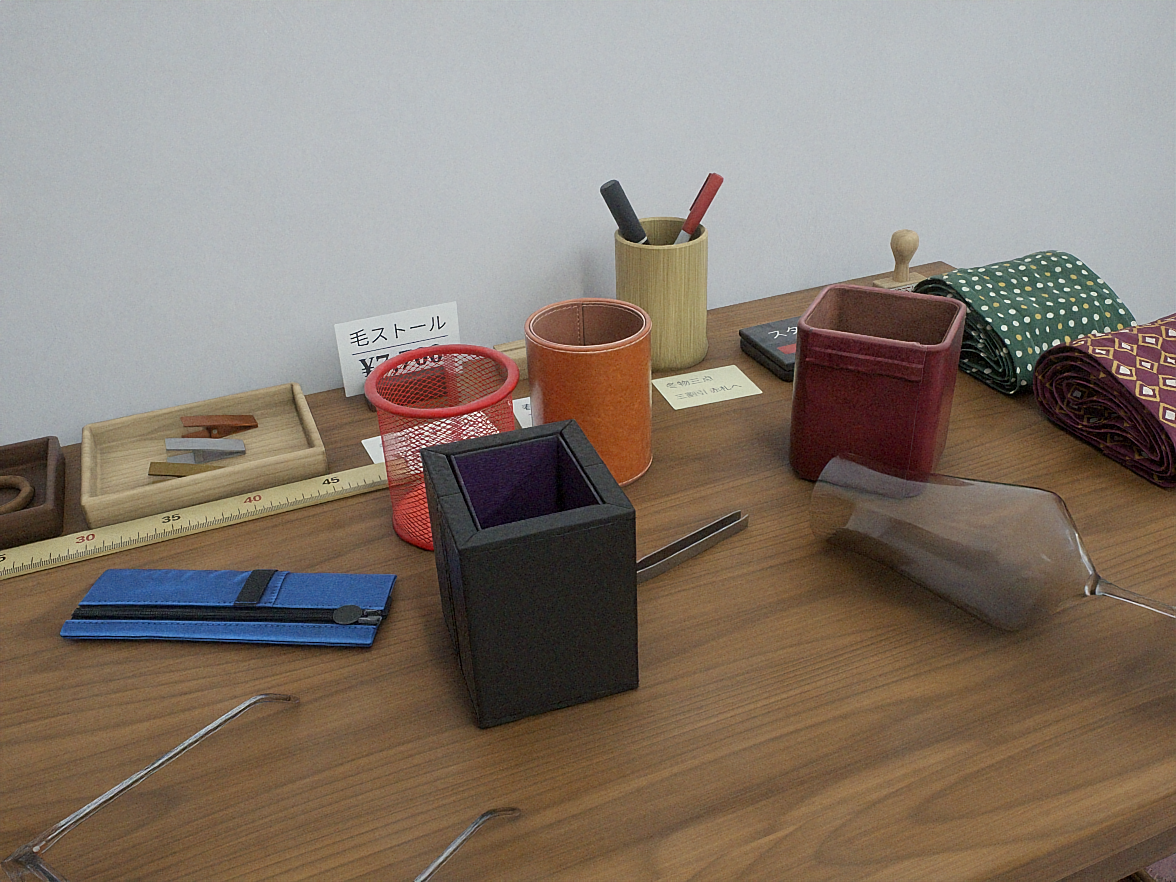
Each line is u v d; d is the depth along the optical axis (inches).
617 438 25.56
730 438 28.27
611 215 33.74
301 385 32.26
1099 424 26.62
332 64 28.39
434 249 31.93
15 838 17.70
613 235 34.10
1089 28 37.81
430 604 22.66
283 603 22.32
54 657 21.65
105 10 25.78
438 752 18.99
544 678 19.21
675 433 28.62
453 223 31.79
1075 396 27.55
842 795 17.79
